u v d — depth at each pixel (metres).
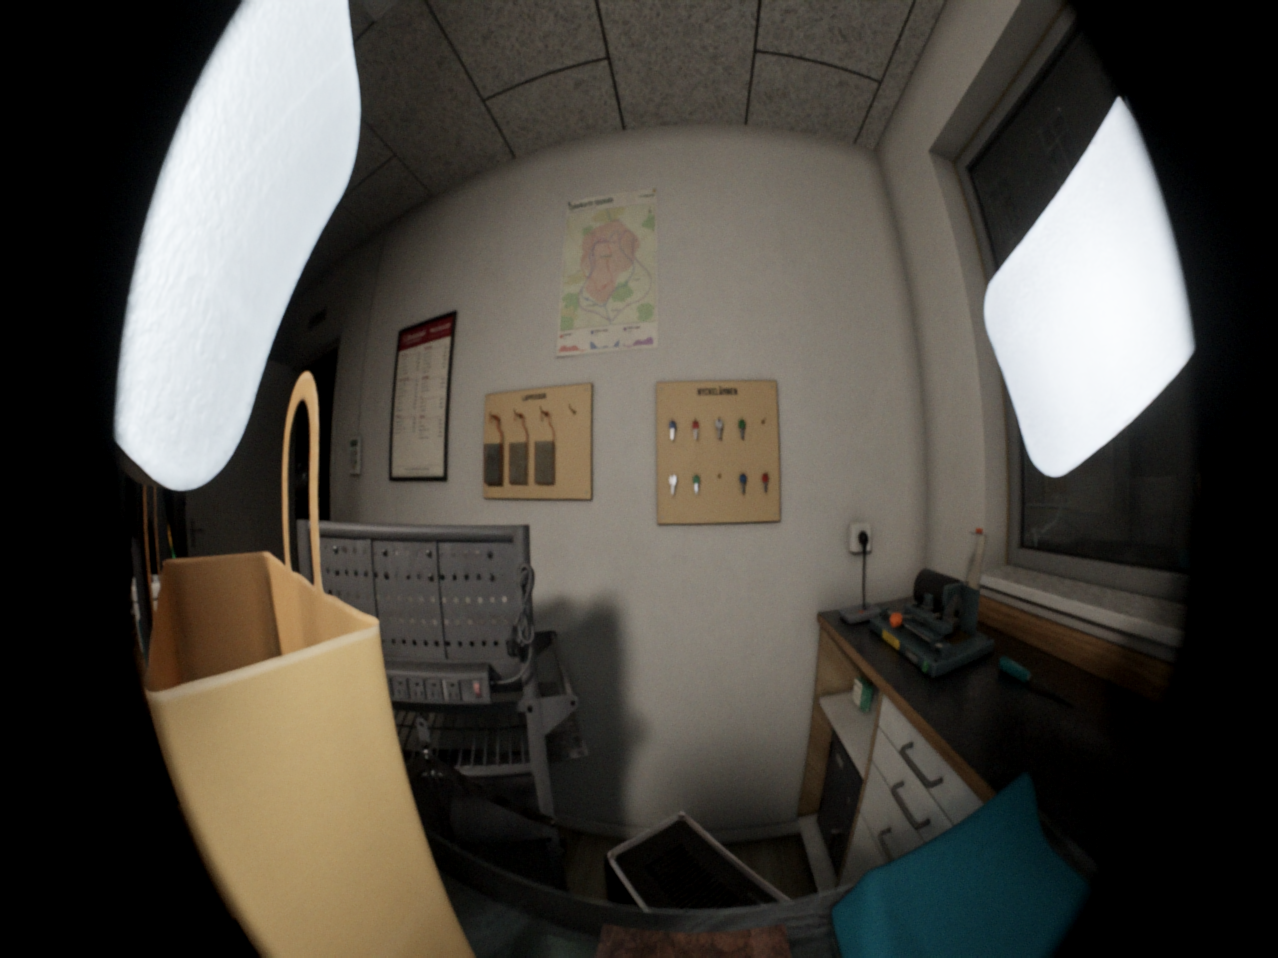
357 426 1.429
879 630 0.879
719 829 1.184
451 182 1.401
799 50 0.850
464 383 1.357
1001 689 0.415
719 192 1.272
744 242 1.255
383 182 1.186
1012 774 0.226
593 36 0.857
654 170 1.303
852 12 0.618
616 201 1.312
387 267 1.458
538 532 1.299
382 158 1.045
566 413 1.286
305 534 0.490
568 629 1.276
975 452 0.822
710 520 1.221
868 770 0.665
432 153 1.172
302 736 0.064
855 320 1.201
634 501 1.266
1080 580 0.378
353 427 1.445
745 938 0.195
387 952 0.055
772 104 1.133
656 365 1.273
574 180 1.340
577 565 1.280
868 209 1.202
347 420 1.455
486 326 1.355
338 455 1.458
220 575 0.104
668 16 0.797
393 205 1.373
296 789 0.052
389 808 0.101
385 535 0.598
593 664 1.262
